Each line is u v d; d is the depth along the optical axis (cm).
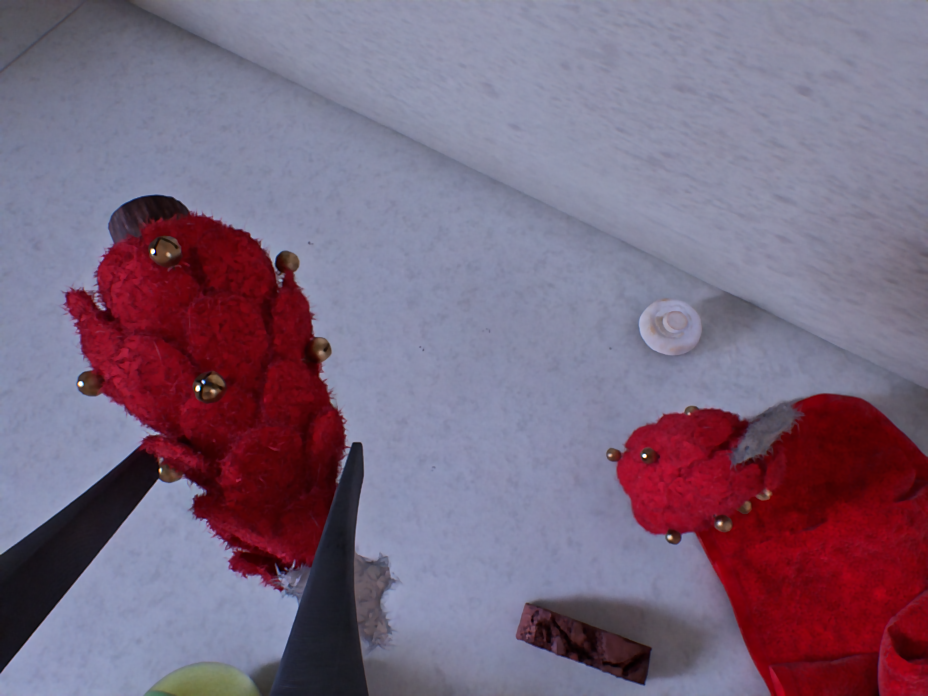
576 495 43.4
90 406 45.3
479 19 40.3
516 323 48.6
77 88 57.6
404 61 47.7
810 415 45.6
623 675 36.9
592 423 45.5
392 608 40.2
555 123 44.6
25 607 13.7
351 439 44.7
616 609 40.5
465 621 40.0
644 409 46.0
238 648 39.1
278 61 56.9
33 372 46.2
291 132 55.9
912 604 38.1
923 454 43.4
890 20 27.8
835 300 44.5
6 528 41.8
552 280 50.3
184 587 40.5
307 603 12.6
